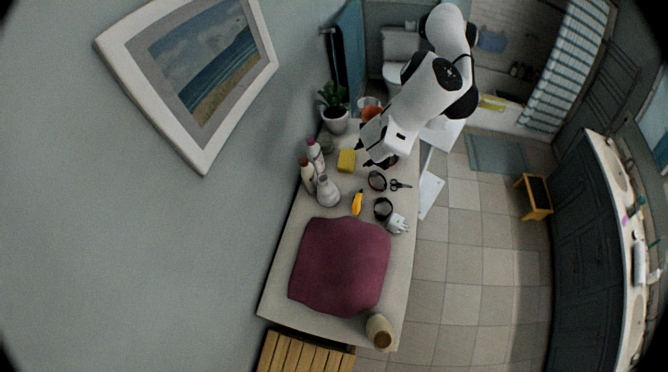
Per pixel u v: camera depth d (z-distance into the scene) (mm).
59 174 135
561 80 1042
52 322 84
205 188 431
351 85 1272
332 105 947
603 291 423
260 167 639
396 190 835
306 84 868
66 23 78
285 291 696
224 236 509
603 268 488
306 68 838
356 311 546
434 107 330
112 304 206
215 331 470
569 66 893
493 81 1981
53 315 91
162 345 293
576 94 1027
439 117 1025
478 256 1337
